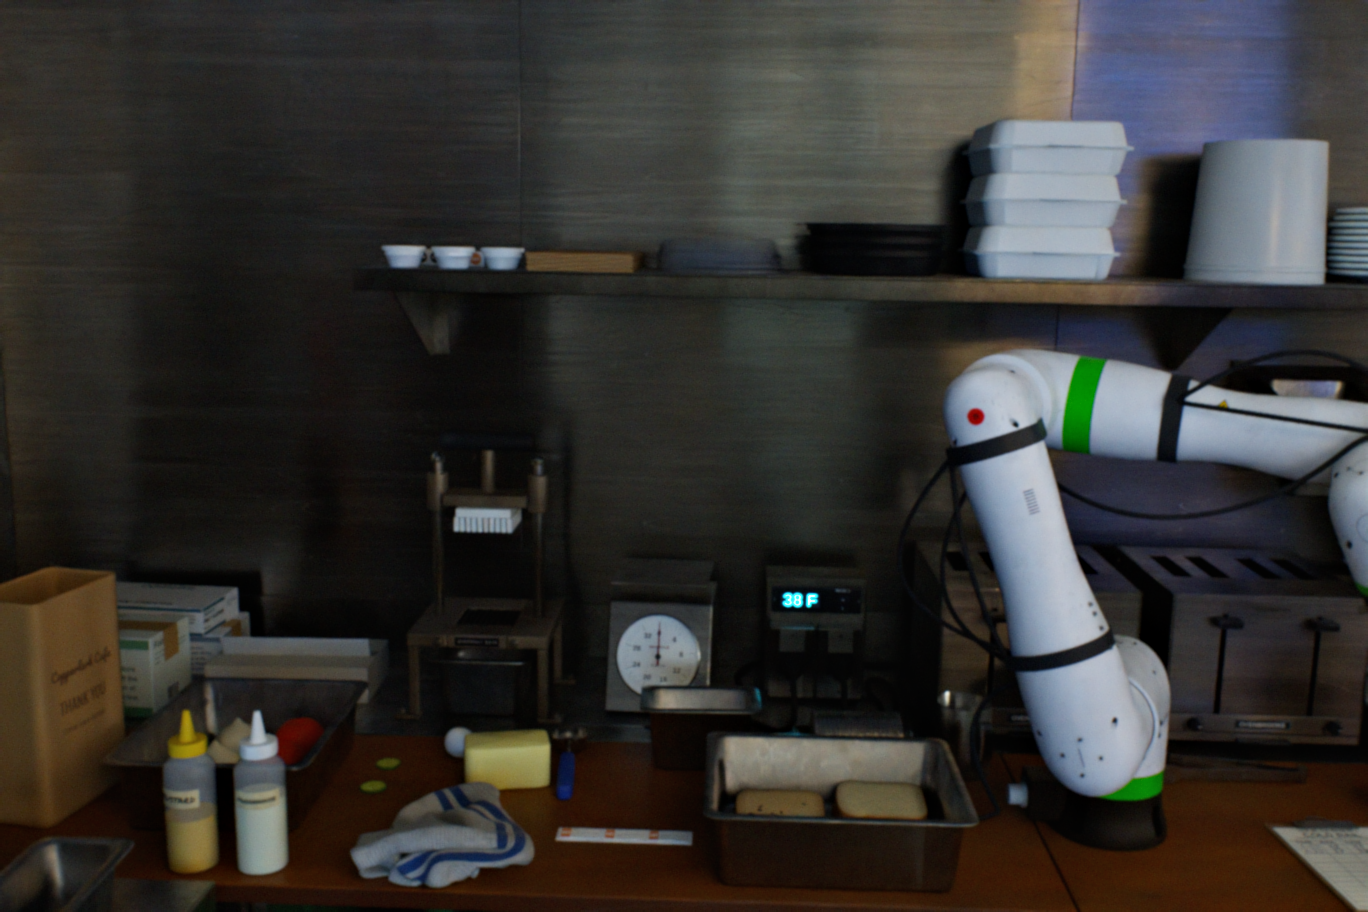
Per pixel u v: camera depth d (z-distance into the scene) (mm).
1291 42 2165
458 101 2226
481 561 2367
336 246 2276
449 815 1650
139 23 2221
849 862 1542
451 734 1913
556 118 2226
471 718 2076
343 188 2258
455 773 1867
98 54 2232
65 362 2328
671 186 2239
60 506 2375
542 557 2112
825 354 2281
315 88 2230
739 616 2362
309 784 1710
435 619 2112
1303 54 2167
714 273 1985
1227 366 2261
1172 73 2180
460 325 2293
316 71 2225
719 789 1743
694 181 2237
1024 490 1495
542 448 2327
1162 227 2224
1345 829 1719
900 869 1542
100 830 1674
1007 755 1967
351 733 1913
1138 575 2119
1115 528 2317
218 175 2261
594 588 2369
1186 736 1987
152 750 1767
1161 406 1582
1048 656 1494
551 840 1669
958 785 1618
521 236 2263
